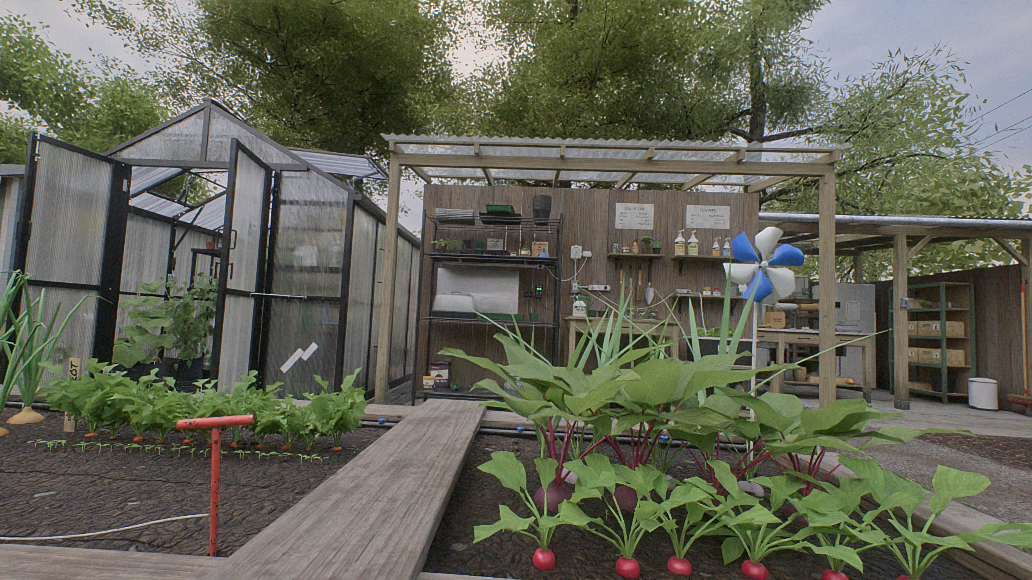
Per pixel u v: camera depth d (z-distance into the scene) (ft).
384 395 10.719
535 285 14.016
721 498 1.816
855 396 20.647
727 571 1.821
